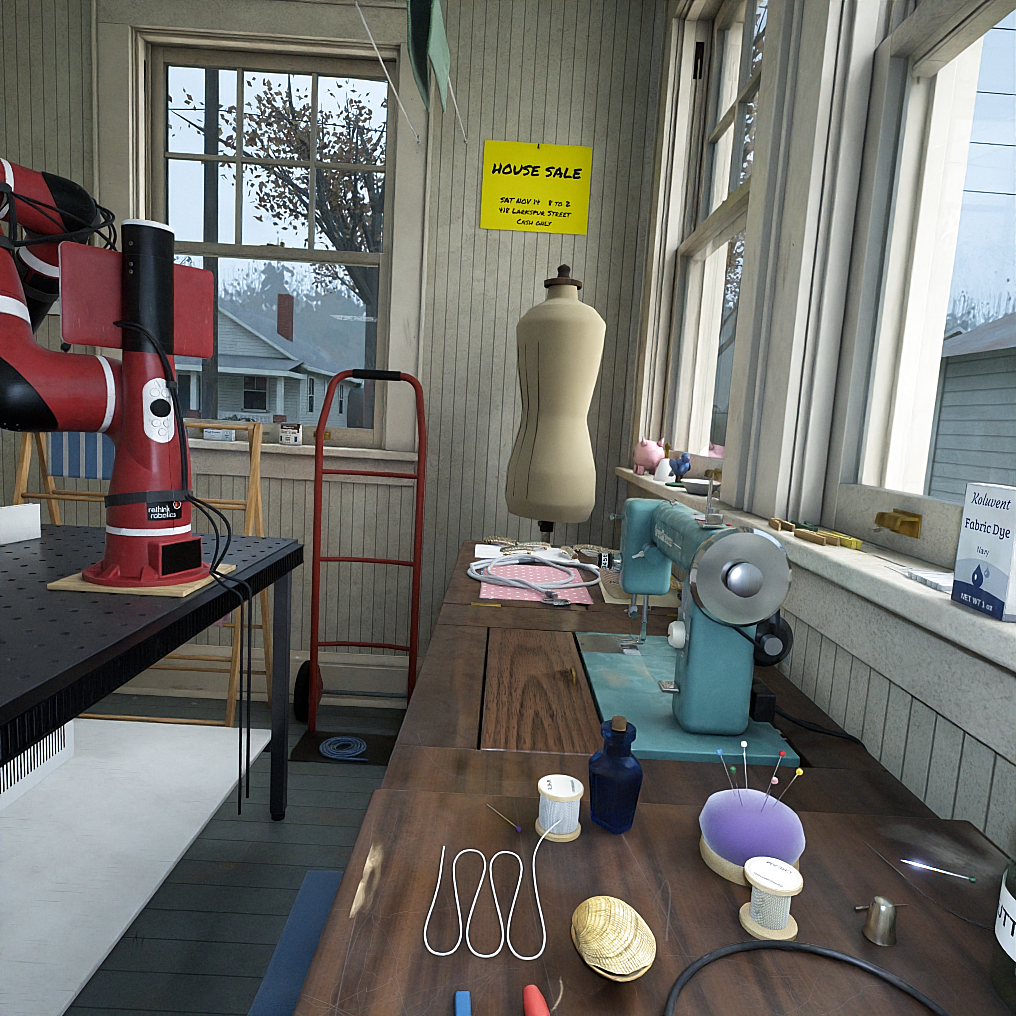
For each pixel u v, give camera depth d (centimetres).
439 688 81.4
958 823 55.5
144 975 130.7
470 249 239.0
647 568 95.5
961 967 40.2
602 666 91.1
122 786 151.5
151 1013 122.7
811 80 103.6
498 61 231.7
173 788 151.9
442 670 87.3
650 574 95.6
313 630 227.5
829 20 99.3
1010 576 53.4
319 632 255.4
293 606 254.2
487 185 235.9
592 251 239.4
